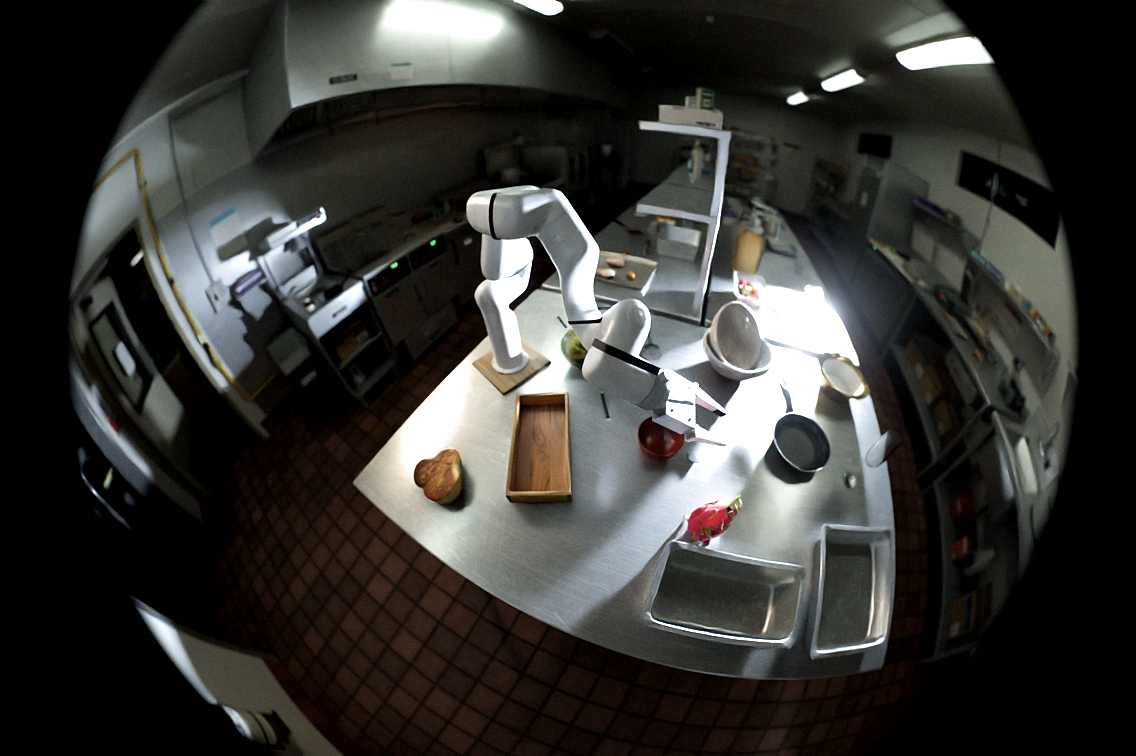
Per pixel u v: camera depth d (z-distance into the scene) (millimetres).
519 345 951
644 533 583
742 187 3890
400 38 897
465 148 3044
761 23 1184
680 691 685
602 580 509
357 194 2075
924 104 826
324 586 962
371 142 1974
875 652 188
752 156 5530
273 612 695
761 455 698
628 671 803
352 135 1770
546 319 1208
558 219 486
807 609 366
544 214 482
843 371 843
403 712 528
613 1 1345
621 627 428
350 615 881
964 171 836
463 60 1338
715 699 611
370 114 1822
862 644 220
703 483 662
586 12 1586
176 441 914
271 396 1722
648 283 1407
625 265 1558
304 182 1563
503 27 1436
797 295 1325
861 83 1397
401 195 2524
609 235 1921
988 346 773
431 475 653
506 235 485
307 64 575
